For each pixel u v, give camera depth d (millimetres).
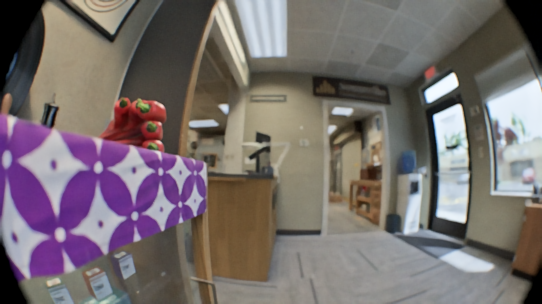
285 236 2574
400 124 2631
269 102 2763
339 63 2412
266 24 1677
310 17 1523
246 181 1362
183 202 259
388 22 1309
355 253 1814
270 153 2718
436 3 673
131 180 147
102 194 106
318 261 1698
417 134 2537
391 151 2614
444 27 931
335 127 6105
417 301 715
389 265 1377
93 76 297
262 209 1342
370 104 2683
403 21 1196
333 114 4826
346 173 6611
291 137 2716
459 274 749
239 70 2080
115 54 361
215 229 1351
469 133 1297
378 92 2681
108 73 360
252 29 1762
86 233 78
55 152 53
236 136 2763
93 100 326
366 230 2670
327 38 1868
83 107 289
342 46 1984
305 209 2637
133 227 145
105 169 111
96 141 101
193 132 3881
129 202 143
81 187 80
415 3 848
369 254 1729
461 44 985
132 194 148
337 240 2322
